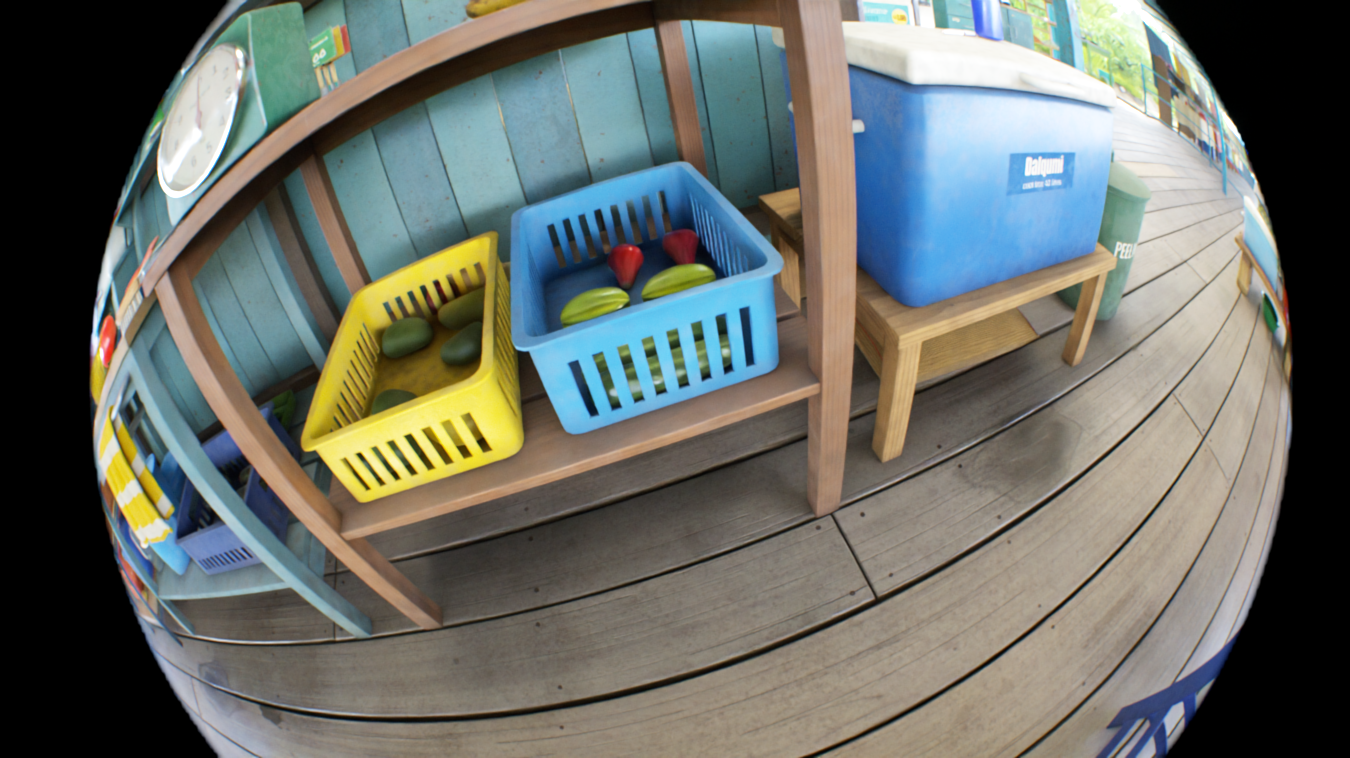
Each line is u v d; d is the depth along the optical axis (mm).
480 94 879
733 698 640
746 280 546
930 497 820
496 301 710
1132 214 783
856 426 961
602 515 909
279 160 528
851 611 713
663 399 633
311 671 668
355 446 535
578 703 669
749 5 411
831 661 655
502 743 603
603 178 1098
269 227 716
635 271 834
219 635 677
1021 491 780
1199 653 327
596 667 699
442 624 763
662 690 663
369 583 636
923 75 460
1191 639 378
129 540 471
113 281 319
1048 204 640
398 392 680
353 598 811
